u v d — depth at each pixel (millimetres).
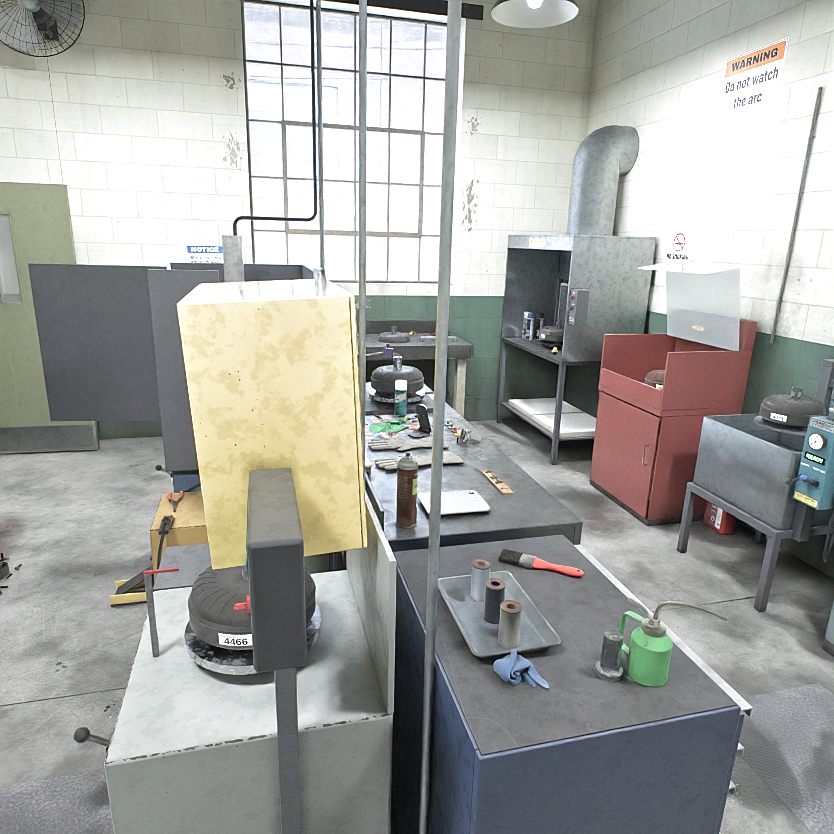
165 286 2429
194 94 4736
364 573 1481
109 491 4210
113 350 3150
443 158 985
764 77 3641
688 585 3237
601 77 5321
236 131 4879
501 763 1033
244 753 1204
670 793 1166
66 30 4424
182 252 5022
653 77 4640
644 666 1186
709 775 1180
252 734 1207
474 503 2069
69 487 4257
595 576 1586
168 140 4777
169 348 2497
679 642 1380
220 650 1358
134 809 1175
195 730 1213
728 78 3914
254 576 867
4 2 4040
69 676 2450
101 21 4462
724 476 3231
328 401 1153
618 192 5149
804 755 2154
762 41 3647
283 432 1148
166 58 4626
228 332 1073
